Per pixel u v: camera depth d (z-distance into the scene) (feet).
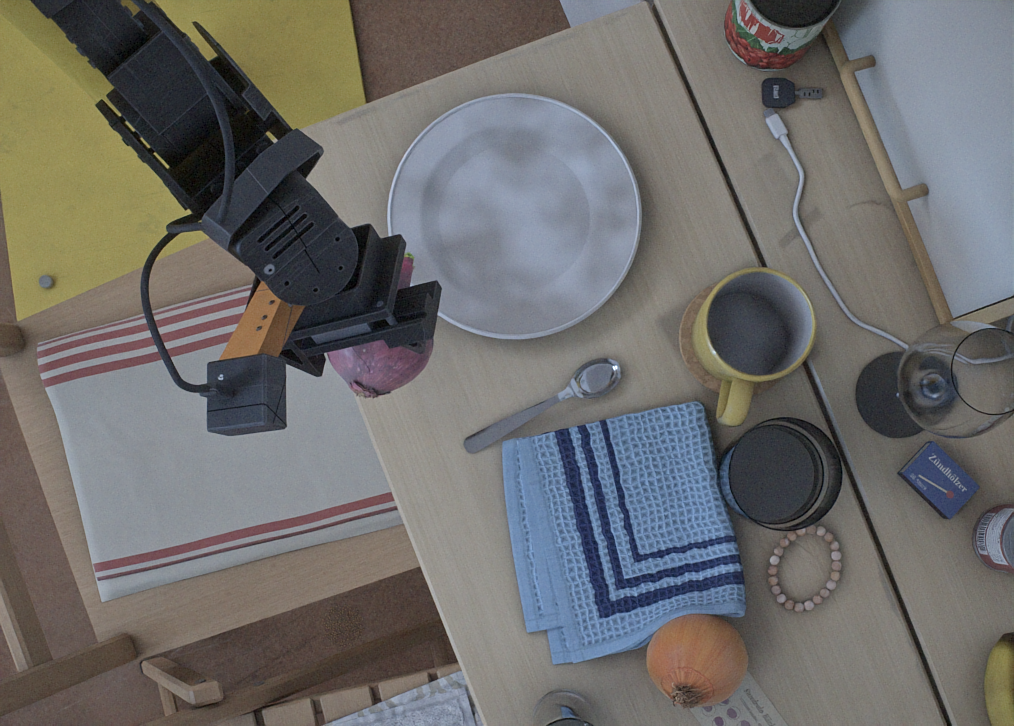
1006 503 3.484
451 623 3.471
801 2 3.274
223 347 4.423
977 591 3.472
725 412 3.249
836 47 3.563
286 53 6.068
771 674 3.454
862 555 3.482
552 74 3.611
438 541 3.492
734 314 3.507
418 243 3.512
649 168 3.585
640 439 3.473
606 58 3.615
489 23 6.125
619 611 3.429
